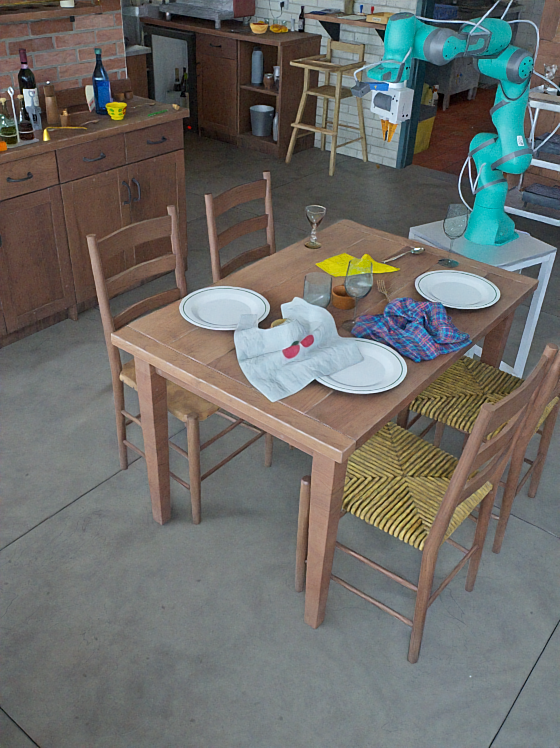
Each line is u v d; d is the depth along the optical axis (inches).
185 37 230.97
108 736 71.50
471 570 86.28
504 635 83.18
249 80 230.75
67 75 136.21
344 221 109.85
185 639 81.13
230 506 99.06
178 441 110.37
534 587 89.25
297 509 99.08
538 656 81.08
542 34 182.86
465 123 278.34
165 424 87.11
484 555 93.35
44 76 132.51
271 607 85.23
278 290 89.73
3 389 120.03
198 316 82.70
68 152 122.85
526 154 98.48
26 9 119.15
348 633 82.62
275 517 97.64
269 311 85.10
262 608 85.04
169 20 234.74
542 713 75.29
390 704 75.49
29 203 120.54
